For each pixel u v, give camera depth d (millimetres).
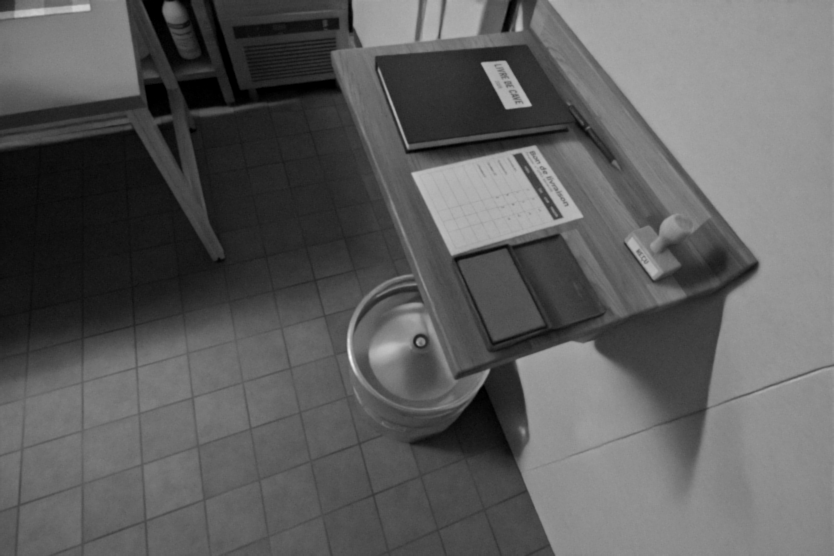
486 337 433
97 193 1662
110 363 1366
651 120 572
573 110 634
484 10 776
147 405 1320
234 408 1346
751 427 546
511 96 609
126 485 1214
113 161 1743
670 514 733
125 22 1081
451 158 568
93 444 1252
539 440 1161
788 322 471
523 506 1312
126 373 1357
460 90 602
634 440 775
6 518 1146
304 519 1226
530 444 1226
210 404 1343
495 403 1416
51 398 1297
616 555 933
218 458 1274
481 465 1353
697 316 581
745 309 514
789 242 449
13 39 1004
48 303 1434
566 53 664
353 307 1560
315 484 1272
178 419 1312
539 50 712
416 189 535
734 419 566
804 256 439
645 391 716
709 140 504
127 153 1771
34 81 949
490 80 621
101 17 1079
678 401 652
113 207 1640
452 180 549
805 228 432
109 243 1566
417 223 510
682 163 545
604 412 842
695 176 532
